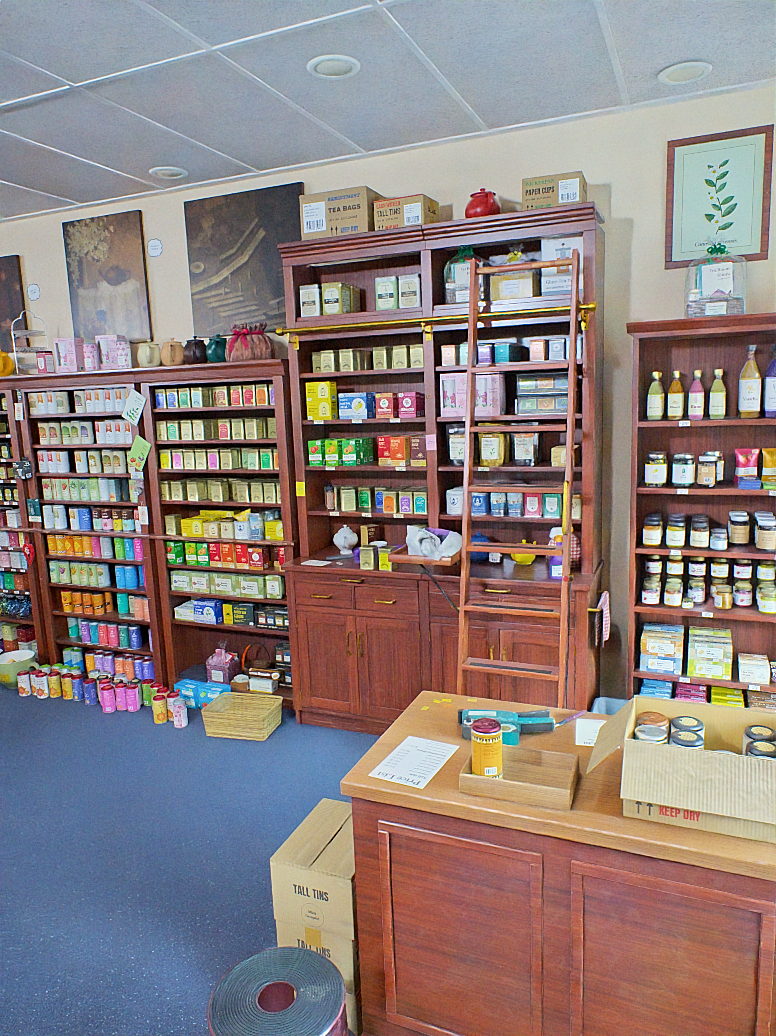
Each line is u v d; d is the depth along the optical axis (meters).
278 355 3.994
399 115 3.093
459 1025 1.707
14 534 4.635
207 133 3.216
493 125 3.260
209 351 3.840
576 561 3.329
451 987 1.698
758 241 3.015
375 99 2.914
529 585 3.138
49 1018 2.032
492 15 2.298
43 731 3.828
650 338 3.043
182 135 3.223
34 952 2.280
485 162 3.396
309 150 3.494
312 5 2.196
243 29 2.324
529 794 1.557
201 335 4.122
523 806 1.554
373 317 3.402
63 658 4.615
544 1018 1.615
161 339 4.280
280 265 3.855
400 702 3.519
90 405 4.212
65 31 2.291
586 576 3.171
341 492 3.682
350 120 3.129
